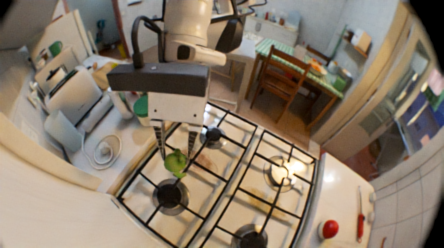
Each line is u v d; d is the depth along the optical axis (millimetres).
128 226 250
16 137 58
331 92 1062
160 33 176
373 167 1316
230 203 387
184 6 156
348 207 308
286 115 1753
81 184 223
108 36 2889
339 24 1174
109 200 300
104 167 360
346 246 223
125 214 301
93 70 704
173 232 330
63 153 365
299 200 387
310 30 1729
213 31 246
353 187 349
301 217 325
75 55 511
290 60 1011
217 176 396
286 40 1855
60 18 357
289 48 1419
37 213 53
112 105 512
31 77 318
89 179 246
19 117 127
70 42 607
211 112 572
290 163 460
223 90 1933
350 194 335
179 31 176
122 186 382
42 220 55
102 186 332
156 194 384
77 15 491
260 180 428
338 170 394
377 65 463
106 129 444
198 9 164
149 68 132
